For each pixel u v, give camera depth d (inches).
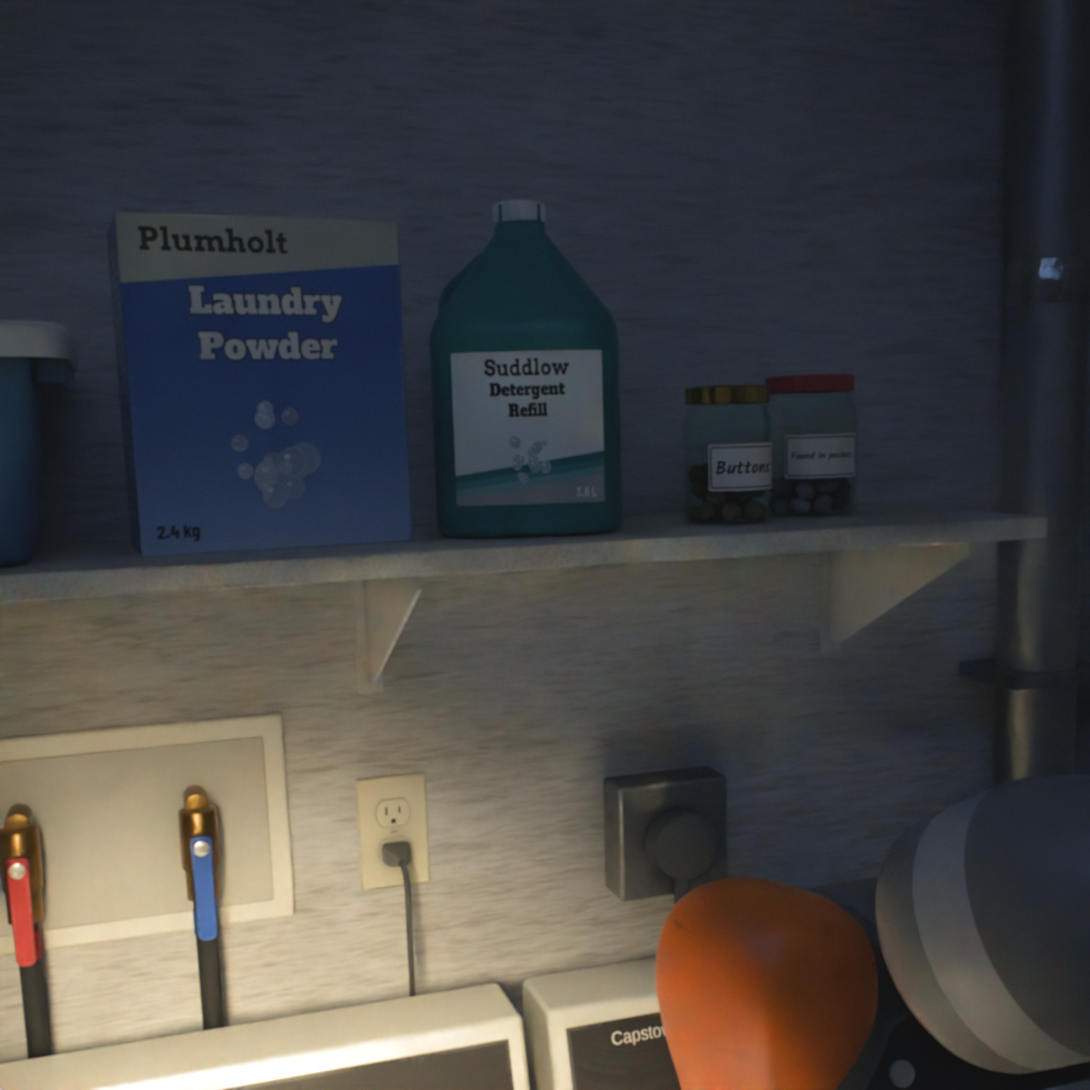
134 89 44.42
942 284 55.38
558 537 41.84
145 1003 48.88
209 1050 44.50
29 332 34.62
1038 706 55.60
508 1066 46.08
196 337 38.57
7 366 35.07
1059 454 53.88
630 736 53.70
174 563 36.50
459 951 52.61
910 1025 50.97
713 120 51.13
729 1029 28.84
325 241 39.62
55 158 43.94
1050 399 53.57
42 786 46.08
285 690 48.91
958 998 24.12
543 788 52.79
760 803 56.09
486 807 52.12
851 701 56.83
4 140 43.38
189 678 47.73
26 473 36.48
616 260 50.67
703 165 51.26
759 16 51.14
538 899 53.40
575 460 41.56
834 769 57.04
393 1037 45.21
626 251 50.75
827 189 53.09
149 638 47.08
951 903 24.10
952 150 54.65
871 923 31.68
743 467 44.53
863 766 57.49
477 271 41.88
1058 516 54.30
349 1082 44.39
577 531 42.02
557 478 41.57
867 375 54.85
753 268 52.54
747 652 54.87
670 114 50.54
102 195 44.56
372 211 47.48
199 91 45.07
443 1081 45.33
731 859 56.02
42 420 41.59
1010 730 56.42
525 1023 49.72
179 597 47.22
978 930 23.54
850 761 57.24
